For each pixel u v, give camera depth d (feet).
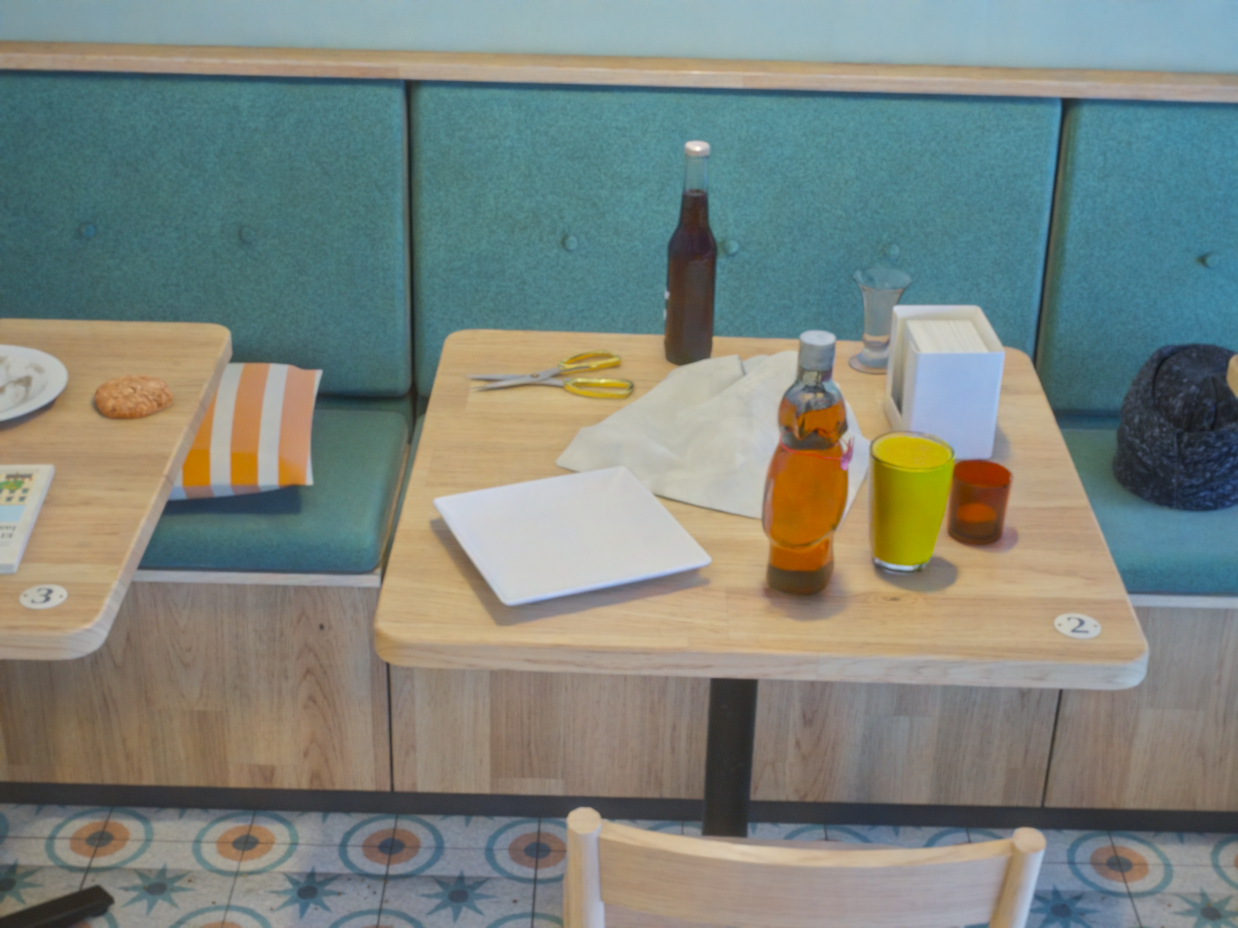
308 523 7.973
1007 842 4.453
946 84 8.323
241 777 8.498
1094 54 8.489
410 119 8.646
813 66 8.420
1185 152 8.466
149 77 8.374
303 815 8.730
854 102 8.392
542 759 8.442
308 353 8.850
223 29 8.459
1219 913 8.286
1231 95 8.337
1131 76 8.418
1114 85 8.321
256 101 8.392
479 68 8.302
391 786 8.548
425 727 8.366
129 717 8.351
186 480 7.902
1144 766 8.443
